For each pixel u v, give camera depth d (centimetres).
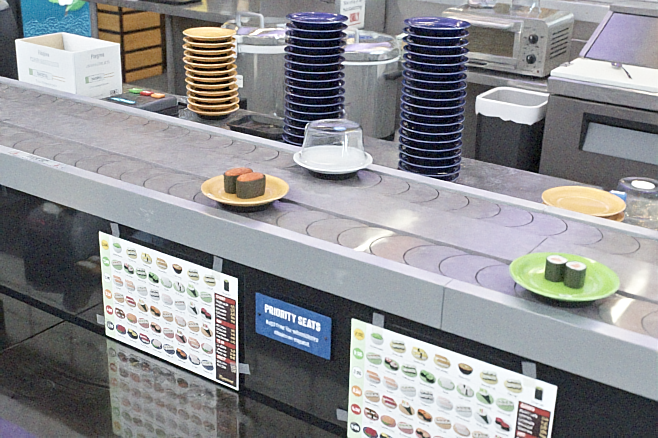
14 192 180.8
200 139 189.0
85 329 178.7
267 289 149.4
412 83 204.8
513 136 336.3
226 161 174.9
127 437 146.4
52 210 175.6
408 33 198.5
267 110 384.7
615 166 316.4
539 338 120.9
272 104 384.1
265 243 143.8
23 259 186.0
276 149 184.9
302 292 145.2
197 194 158.8
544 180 220.1
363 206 154.7
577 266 123.7
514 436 129.1
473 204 158.3
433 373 133.9
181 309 161.4
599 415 121.5
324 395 149.3
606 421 121.2
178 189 160.8
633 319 120.2
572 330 117.8
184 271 158.0
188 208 151.4
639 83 305.0
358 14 417.3
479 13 362.5
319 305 143.9
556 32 357.6
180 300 160.8
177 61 523.7
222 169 170.4
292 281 145.7
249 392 159.4
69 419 150.5
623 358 114.9
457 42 200.4
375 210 153.1
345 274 136.4
